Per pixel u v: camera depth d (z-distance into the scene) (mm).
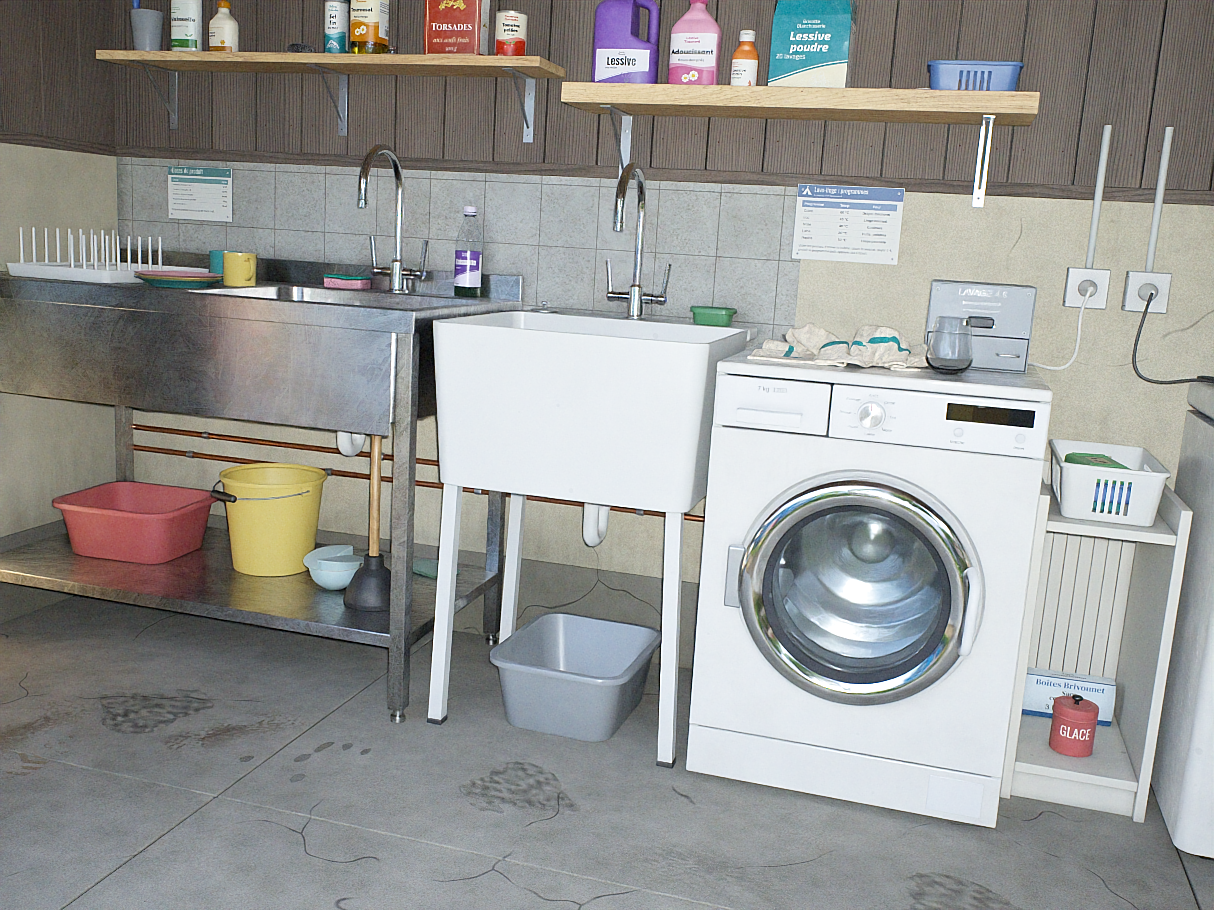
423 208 2953
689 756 2337
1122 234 2495
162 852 1960
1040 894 1991
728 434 2204
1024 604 2097
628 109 2646
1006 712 2136
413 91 2911
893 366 2208
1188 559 2236
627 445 2275
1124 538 2197
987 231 2573
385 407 2386
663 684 2359
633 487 2291
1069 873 2065
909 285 2640
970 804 2185
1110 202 2492
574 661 2811
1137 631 2447
